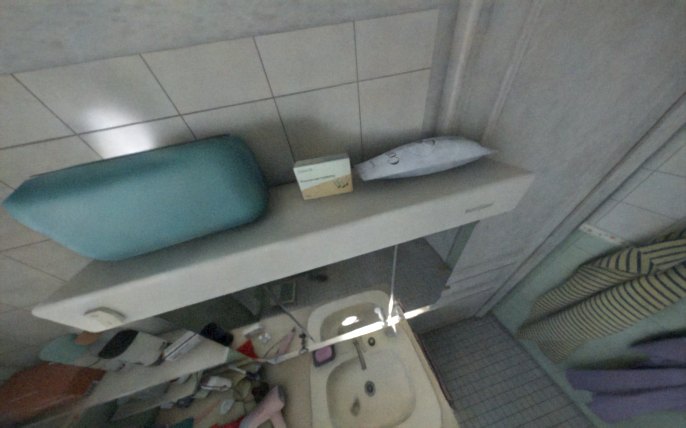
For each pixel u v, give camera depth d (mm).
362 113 316
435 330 1570
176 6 204
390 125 342
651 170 663
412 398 747
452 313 1411
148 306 222
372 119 327
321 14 235
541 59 350
